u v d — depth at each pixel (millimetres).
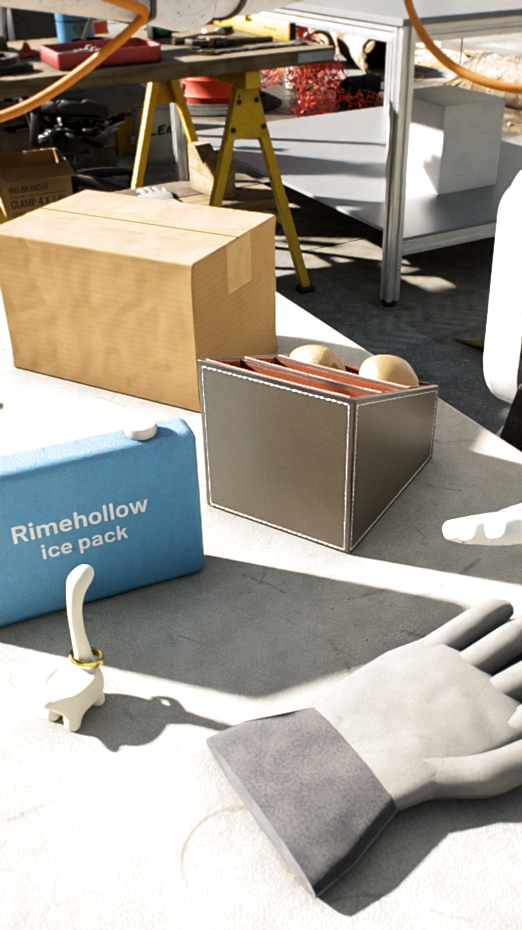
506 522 298
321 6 2893
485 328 2846
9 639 596
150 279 803
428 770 468
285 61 2657
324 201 3292
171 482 596
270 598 624
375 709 499
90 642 591
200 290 795
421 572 644
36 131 3733
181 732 525
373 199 3289
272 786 469
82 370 902
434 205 3205
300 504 664
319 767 475
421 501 720
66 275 849
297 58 2670
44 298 878
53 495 565
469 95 3305
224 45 2745
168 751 513
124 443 575
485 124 3264
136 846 462
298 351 754
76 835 468
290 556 664
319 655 576
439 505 715
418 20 695
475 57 5921
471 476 749
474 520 320
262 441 655
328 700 515
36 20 3706
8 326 921
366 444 632
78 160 4497
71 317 872
